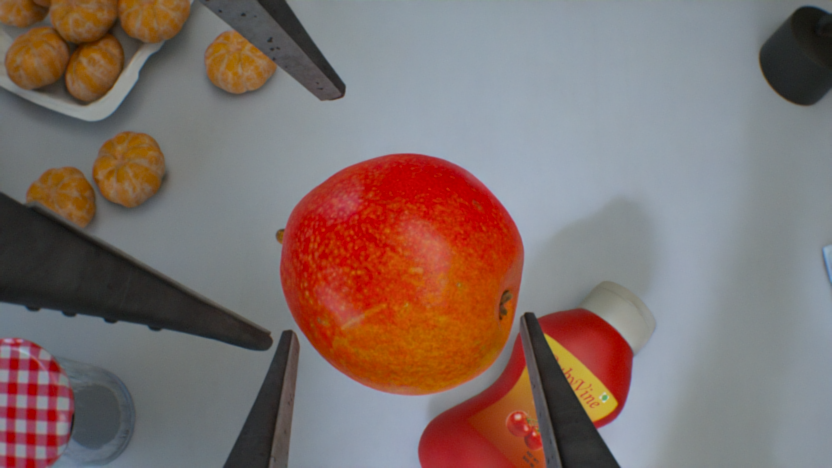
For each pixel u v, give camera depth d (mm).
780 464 414
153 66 515
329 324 165
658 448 420
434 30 526
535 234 470
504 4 536
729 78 517
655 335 446
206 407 428
